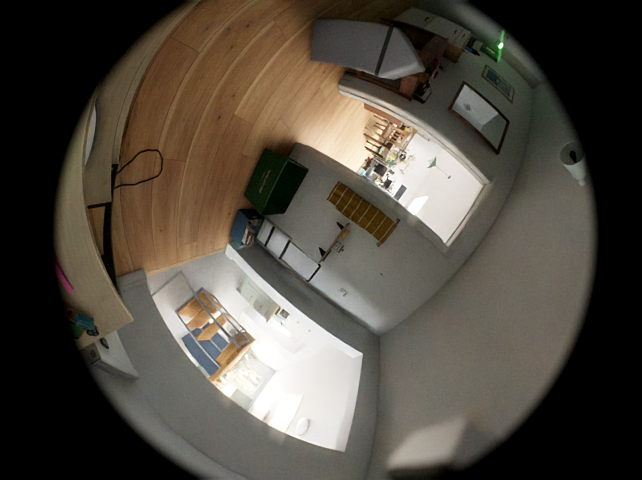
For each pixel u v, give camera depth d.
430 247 1.142
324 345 2.635
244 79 0.476
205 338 1.154
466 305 0.755
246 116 0.696
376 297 1.414
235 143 0.784
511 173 0.656
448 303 0.951
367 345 1.298
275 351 3.378
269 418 1.364
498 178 0.747
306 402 1.330
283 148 1.232
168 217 0.631
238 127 0.713
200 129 0.510
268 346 3.426
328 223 1.417
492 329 0.429
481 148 0.756
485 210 0.875
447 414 0.249
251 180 1.142
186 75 0.222
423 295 1.241
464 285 0.895
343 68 0.889
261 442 0.228
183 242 0.848
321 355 2.399
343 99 1.314
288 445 0.261
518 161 0.571
